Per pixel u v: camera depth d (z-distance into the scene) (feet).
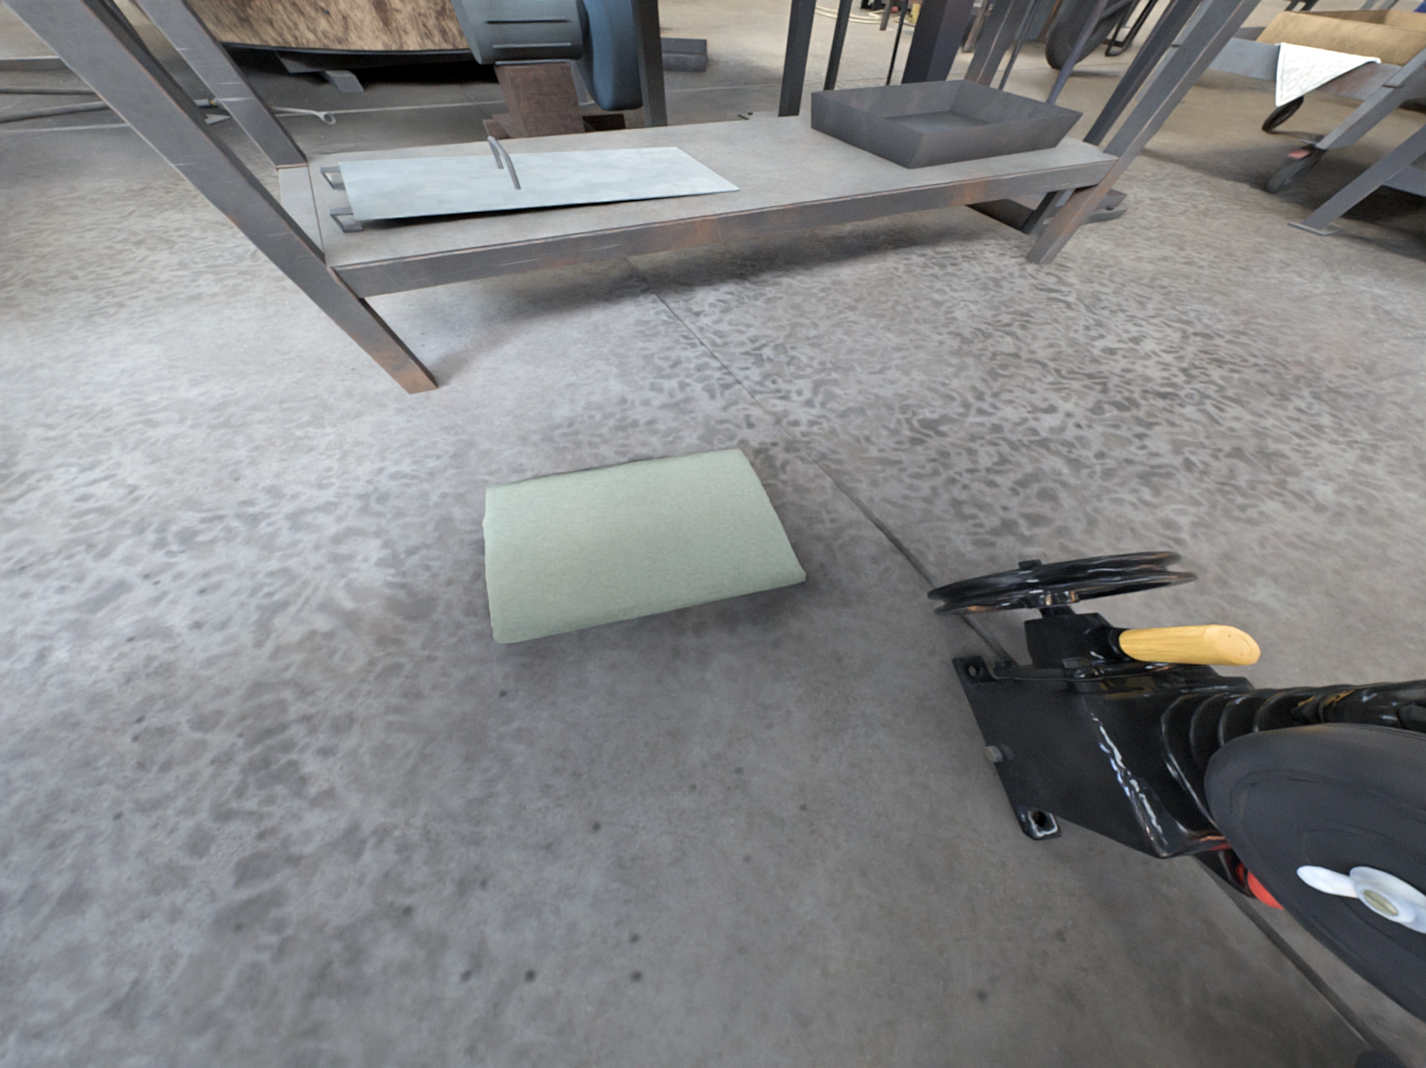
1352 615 1.482
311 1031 0.878
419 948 0.951
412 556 1.500
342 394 1.955
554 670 1.296
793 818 1.106
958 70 6.240
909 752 1.200
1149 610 1.469
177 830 1.054
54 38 0.887
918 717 1.253
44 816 1.062
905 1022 0.910
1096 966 0.968
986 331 2.408
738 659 1.332
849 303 2.532
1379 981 0.435
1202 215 3.452
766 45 6.853
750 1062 0.873
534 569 1.371
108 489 1.620
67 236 2.697
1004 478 1.790
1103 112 2.498
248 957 0.935
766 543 1.468
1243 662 0.760
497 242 1.546
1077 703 0.893
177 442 1.762
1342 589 1.539
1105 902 1.031
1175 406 2.088
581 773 1.148
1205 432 1.989
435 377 2.042
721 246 2.892
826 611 1.431
